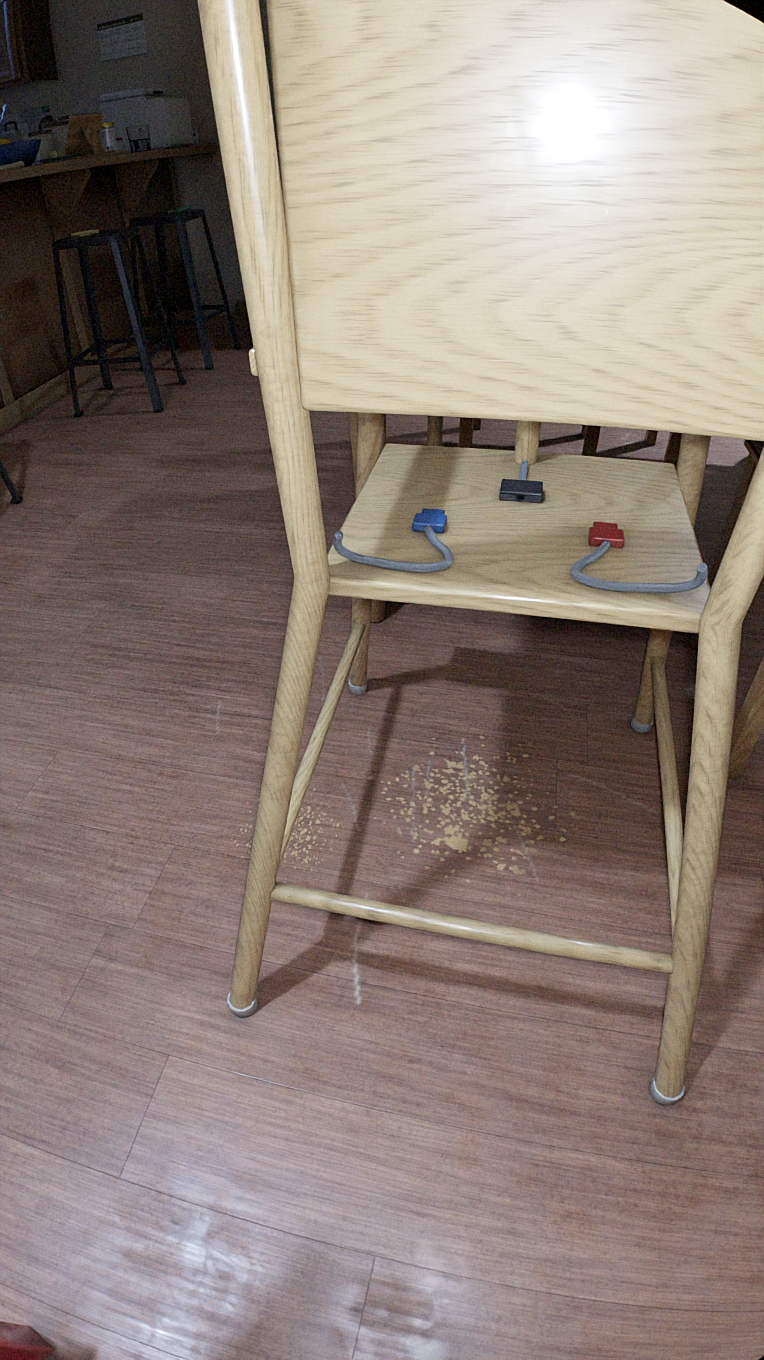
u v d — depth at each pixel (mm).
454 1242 655
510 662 1367
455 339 412
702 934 637
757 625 1427
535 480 733
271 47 324
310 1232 668
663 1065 721
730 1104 738
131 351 3312
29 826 1100
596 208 345
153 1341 585
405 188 361
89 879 1019
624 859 1007
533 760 1165
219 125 343
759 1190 663
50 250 2620
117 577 1681
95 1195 696
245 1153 731
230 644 1452
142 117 2895
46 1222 672
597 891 969
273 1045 826
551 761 1162
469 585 582
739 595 493
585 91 308
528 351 406
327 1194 697
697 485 784
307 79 332
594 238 355
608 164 329
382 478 752
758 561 468
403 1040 825
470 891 980
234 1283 631
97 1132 748
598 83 304
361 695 1310
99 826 1096
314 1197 695
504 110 323
